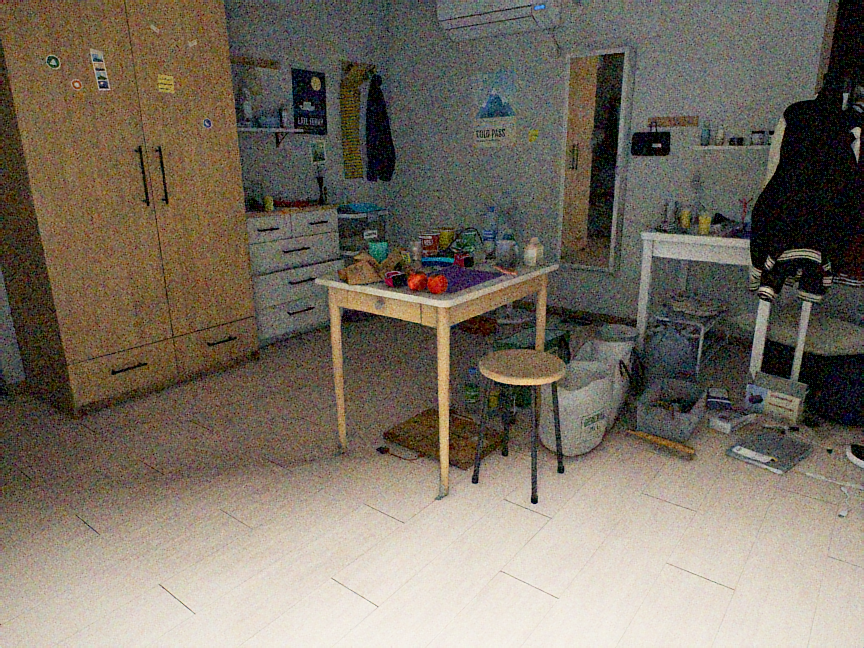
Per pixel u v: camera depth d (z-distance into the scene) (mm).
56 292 2544
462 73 4315
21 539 1877
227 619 1547
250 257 3459
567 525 1911
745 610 1554
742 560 1740
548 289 4294
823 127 2267
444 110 4484
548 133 4017
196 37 2839
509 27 3891
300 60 4030
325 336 3867
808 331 2743
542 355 2134
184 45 2800
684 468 2238
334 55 4250
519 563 1740
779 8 3080
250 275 3303
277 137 3982
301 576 1699
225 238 3141
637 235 3807
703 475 2189
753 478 2165
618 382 2510
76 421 2694
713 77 3338
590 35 3697
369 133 4580
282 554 1792
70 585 1675
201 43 2863
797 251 2347
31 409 2826
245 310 3315
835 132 2257
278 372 3254
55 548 1832
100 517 1985
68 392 2687
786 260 2387
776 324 2895
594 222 3835
